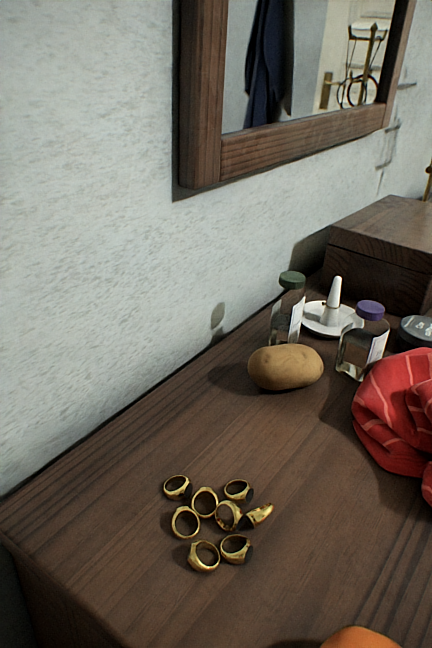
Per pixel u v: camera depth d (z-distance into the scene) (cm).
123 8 37.9
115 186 43.7
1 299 38.0
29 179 36.4
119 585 36.7
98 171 41.5
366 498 44.9
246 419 53.1
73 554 38.7
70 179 39.4
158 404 54.4
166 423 51.9
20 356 41.5
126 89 40.9
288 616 35.5
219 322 68.8
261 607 35.9
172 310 58.1
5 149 34.0
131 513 42.2
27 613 55.3
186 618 35.0
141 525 41.2
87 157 40.0
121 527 41.0
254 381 56.0
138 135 43.8
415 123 114.4
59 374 46.1
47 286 41.3
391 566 39.3
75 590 36.3
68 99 36.7
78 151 39.1
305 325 68.1
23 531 40.1
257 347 65.3
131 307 51.5
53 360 44.9
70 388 48.1
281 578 37.9
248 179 61.9
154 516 42.0
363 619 35.6
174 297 57.4
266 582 37.6
